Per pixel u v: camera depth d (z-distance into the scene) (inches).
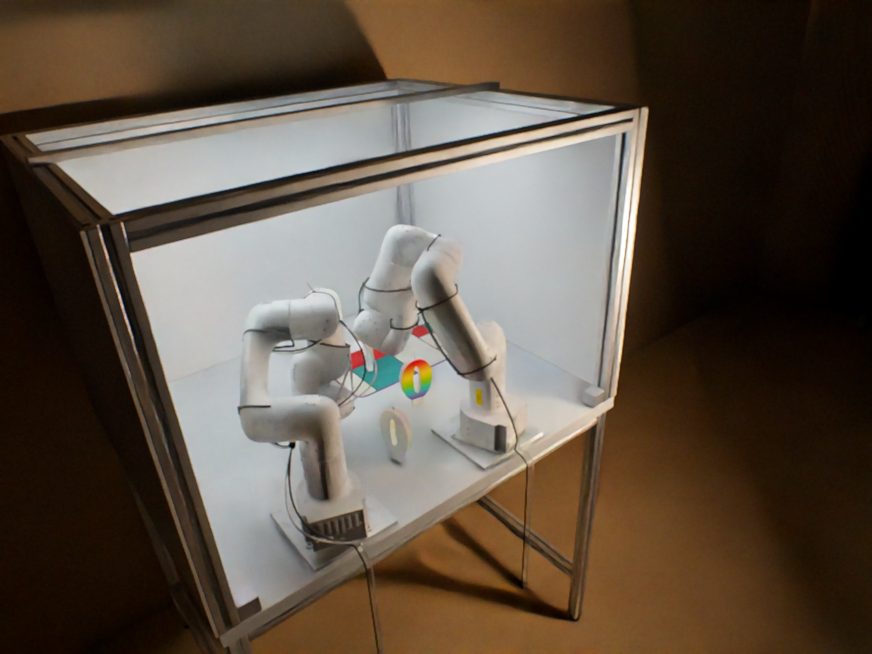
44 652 71.70
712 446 105.65
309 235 71.37
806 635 73.56
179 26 57.74
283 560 44.74
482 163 39.45
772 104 134.19
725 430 109.31
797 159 142.90
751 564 83.45
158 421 31.55
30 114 52.84
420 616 78.68
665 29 102.32
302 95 63.26
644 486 97.86
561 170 57.26
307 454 43.28
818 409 113.44
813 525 88.93
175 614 79.86
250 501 50.22
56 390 62.47
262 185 31.68
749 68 123.08
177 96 59.89
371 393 63.27
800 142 141.13
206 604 37.68
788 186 146.58
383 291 50.55
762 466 100.62
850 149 133.21
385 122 72.47
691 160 121.37
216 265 65.48
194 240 63.02
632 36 97.83
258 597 40.39
